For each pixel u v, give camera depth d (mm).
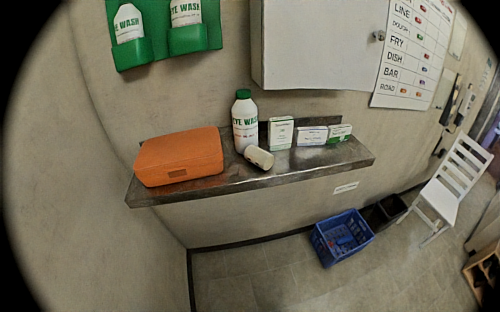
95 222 348
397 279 938
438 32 384
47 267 139
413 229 1248
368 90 435
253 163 474
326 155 523
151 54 326
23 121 124
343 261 1137
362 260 1120
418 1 293
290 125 491
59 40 166
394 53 474
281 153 530
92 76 322
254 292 1003
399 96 630
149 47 308
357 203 1286
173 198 425
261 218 1046
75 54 244
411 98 651
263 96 543
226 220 976
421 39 414
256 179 450
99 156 416
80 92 305
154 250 675
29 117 139
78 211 287
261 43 321
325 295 957
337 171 512
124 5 197
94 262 291
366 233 1116
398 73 542
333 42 324
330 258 1018
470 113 946
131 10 212
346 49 339
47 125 196
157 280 601
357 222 1212
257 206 948
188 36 290
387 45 449
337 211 1270
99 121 417
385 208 1343
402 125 794
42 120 178
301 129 519
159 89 437
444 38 402
